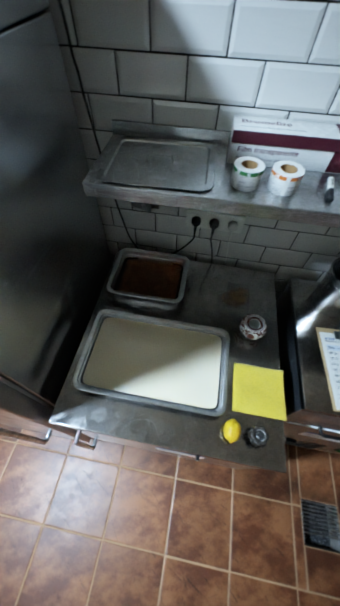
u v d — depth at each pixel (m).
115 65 0.725
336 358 0.975
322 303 1.065
